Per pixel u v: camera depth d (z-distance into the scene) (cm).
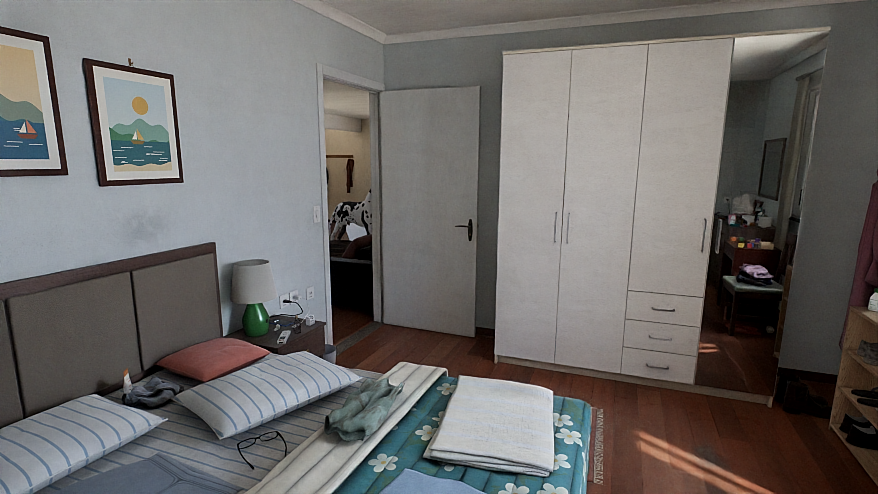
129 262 209.0
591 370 345.5
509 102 327.1
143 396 189.6
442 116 395.0
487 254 412.5
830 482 233.9
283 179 304.5
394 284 441.3
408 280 434.8
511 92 325.5
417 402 190.6
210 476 149.5
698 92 286.5
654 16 335.6
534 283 343.2
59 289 182.1
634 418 290.4
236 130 264.9
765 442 266.6
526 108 323.8
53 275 181.2
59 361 184.0
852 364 269.4
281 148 300.6
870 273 289.5
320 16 327.9
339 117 1020.6
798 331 339.5
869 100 303.4
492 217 405.1
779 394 309.8
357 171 1131.5
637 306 320.6
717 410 300.4
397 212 427.0
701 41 281.5
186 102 233.7
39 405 178.7
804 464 247.6
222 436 162.0
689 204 298.7
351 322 458.0
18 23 168.0
